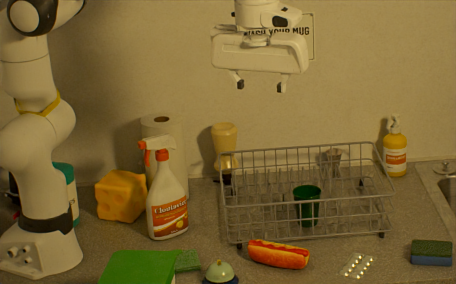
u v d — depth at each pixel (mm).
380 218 2505
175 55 2641
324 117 2743
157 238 2445
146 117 2595
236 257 2361
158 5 2584
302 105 2724
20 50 2127
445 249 2288
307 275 2272
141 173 2768
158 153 2388
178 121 2561
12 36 2118
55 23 2062
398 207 2555
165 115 2600
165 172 2405
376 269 2282
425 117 2766
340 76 2699
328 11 2625
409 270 2271
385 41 2670
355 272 2272
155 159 2402
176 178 2596
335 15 2631
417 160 2806
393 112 2753
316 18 2630
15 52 2128
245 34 2006
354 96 2726
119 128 2710
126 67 2644
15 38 2119
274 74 2683
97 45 2614
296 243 2409
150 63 2644
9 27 2115
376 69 2699
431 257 2276
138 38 2615
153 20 2599
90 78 2648
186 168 2630
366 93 2725
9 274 2337
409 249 2358
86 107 2679
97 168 2752
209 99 2697
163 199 2413
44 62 2170
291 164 2651
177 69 2657
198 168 2775
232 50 1995
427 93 2738
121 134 2717
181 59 2646
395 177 2716
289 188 2618
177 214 2447
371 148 2791
